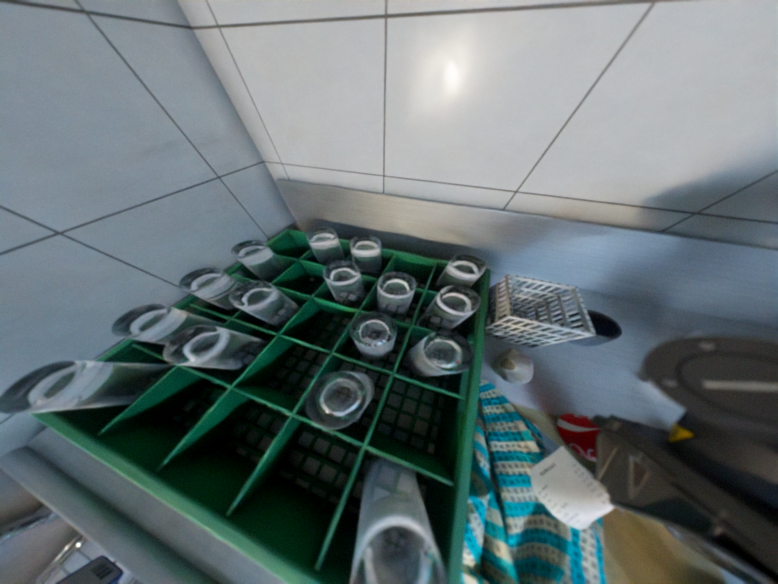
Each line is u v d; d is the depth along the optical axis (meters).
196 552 0.206
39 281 0.238
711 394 0.089
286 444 0.237
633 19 0.171
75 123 0.220
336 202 0.461
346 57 0.248
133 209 0.285
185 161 0.317
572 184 0.293
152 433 0.239
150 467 0.190
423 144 0.308
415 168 0.345
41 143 0.207
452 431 0.232
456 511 0.168
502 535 0.180
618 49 0.186
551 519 0.190
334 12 0.219
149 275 0.331
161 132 0.281
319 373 0.250
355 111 0.297
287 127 0.351
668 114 0.210
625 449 0.148
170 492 0.175
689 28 0.167
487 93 0.237
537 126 0.250
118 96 0.238
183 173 0.320
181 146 0.306
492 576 0.178
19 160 0.201
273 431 0.276
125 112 0.247
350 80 0.267
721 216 0.273
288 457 0.257
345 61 0.251
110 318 0.308
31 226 0.220
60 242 0.241
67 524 0.363
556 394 0.309
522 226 0.366
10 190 0.202
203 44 0.282
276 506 0.196
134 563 0.195
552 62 0.203
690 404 0.092
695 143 0.222
